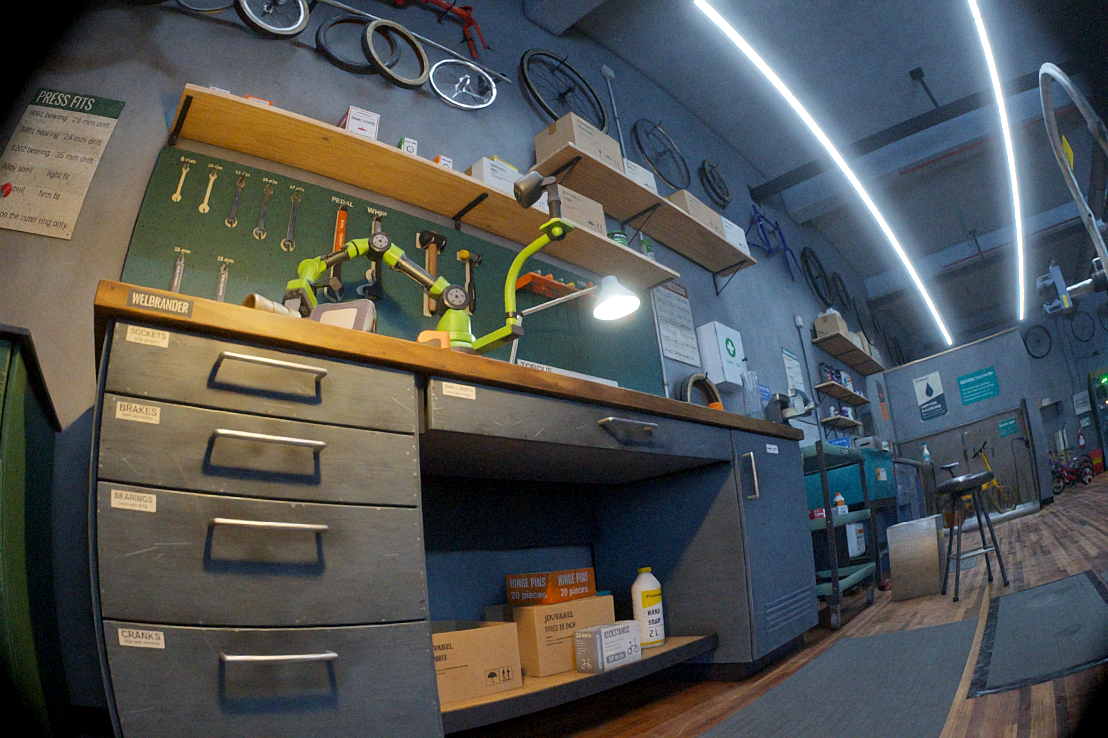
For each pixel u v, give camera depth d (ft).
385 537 3.001
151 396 2.246
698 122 14.809
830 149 13.332
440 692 3.717
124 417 2.112
